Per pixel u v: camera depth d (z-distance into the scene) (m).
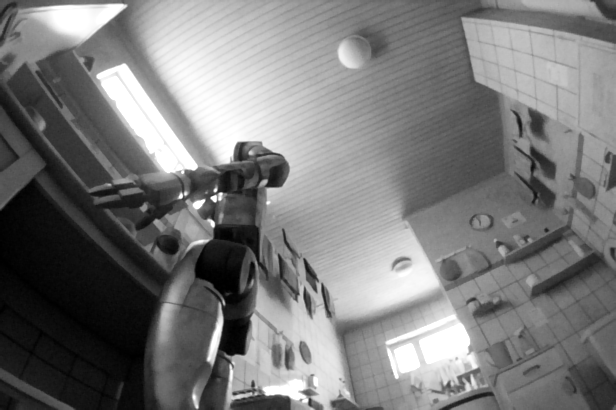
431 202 3.154
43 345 0.729
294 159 2.701
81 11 0.952
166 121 2.169
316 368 2.892
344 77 2.321
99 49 1.597
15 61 0.874
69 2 0.834
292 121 2.495
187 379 0.310
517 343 1.773
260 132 2.520
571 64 1.218
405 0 1.997
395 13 2.053
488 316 2.036
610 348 1.266
